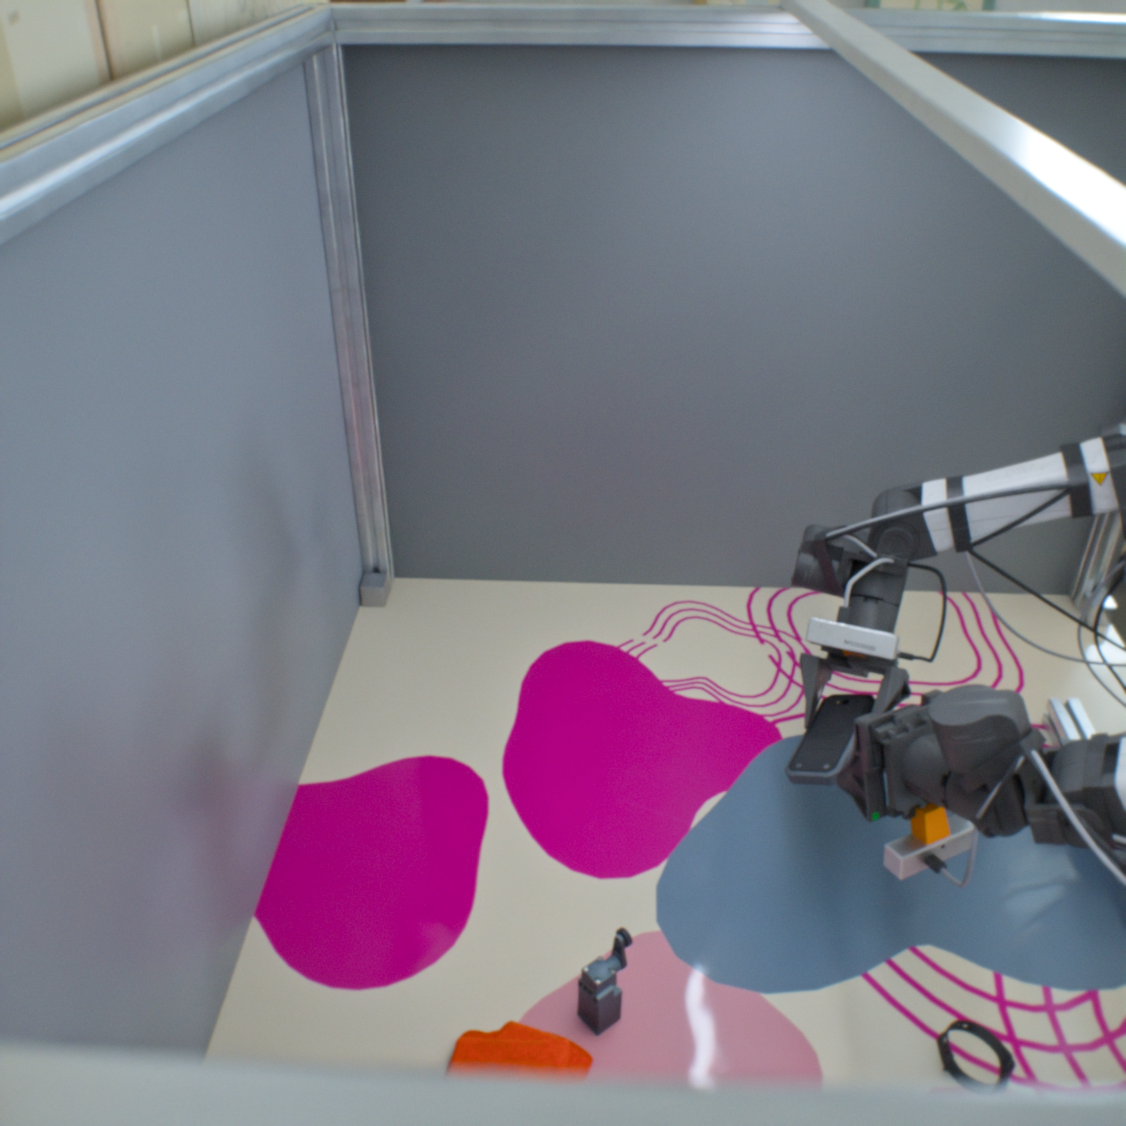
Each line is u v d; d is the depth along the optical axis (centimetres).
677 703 143.0
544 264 139.4
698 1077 98.5
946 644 153.8
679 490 157.0
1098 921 112.9
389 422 152.9
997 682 146.7
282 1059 99.7
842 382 146.6
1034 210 46.3
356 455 151.6
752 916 113.9
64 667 72.3
